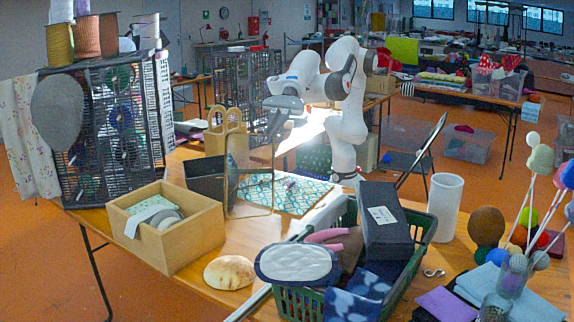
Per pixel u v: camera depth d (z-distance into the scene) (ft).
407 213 3.423
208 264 3.472
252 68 6.161
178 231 3.385
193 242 3.569
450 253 3.611
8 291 6.151
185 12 25.294
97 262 7.495
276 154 6.393
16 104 3.954
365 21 50.592
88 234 8.546
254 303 2.980
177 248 3.407
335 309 2.402
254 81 6.250
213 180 4.261
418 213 3.360
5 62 15.244
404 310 2.907
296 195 4.938
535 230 3.085
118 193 4.525
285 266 2.581
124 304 6.324
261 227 4.242
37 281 6.624
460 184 3.595
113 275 7.118
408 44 13.854
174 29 24.834
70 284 6.690
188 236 3.501
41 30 16.656
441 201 3.656
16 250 7.585
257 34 31.911
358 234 3.171
